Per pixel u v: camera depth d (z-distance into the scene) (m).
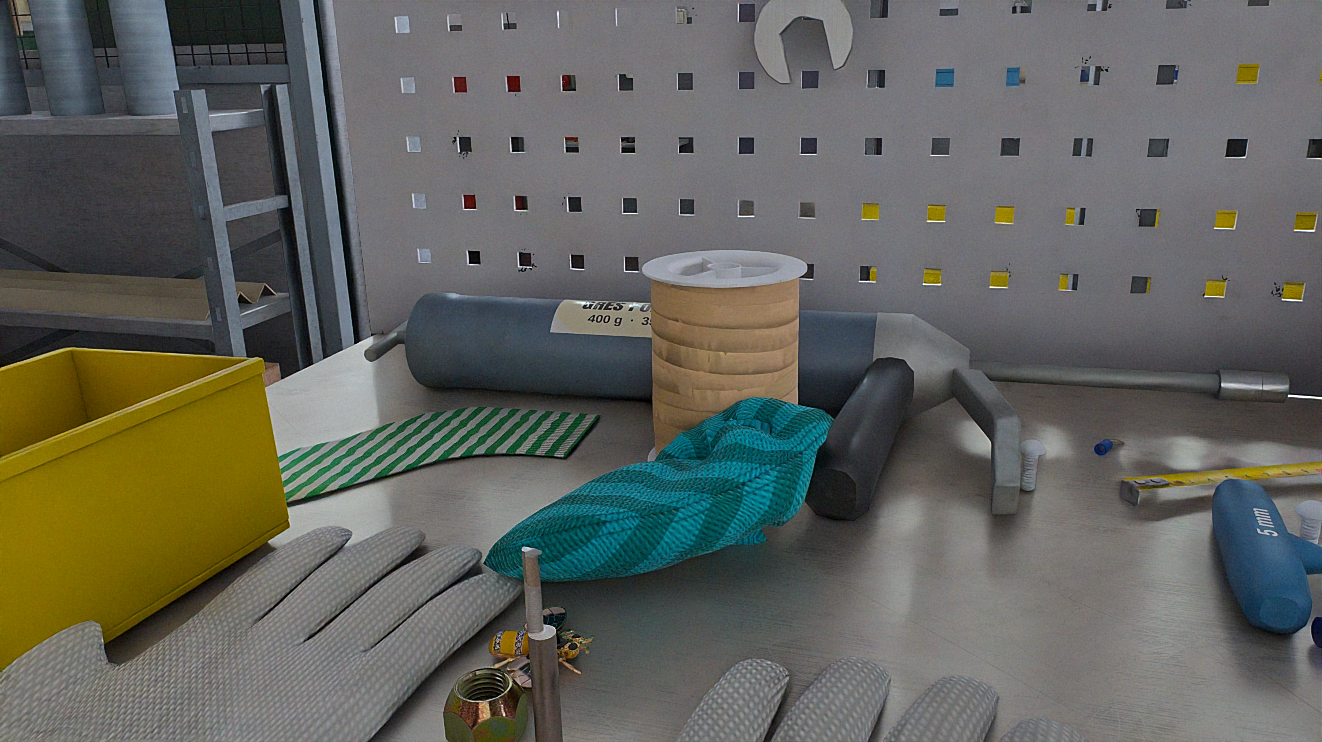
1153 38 0.530
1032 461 0.447
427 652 0.328
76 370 0.440
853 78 0.580
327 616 0.353
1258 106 0.525
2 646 0.308
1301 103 0.519
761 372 0.448
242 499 0.398
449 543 0.417
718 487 0.378
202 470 0.378
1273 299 0.550
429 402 0.587
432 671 0.325
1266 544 0.354
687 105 0.613
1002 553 0.398
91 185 2.517
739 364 0.444
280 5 2.250
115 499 0.343
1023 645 0.337
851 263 0.613
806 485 0.393
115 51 2.407
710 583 0.381
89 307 2.127
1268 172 0.533
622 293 0.663
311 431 0.546
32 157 2.545
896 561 0.394
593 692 0.318
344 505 0.455
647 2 0.602
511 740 0.292
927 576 0.383
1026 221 0.576
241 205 2.011
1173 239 0.556
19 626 0.313
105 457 0.339
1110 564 0.388
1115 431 0.519
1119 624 0.348
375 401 0.591
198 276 2.317
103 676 0.320
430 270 0.701
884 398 0.470
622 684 0.322
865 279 2.722
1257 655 0.329
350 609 0.352
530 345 0.566
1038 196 0.570
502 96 0.647
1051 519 0.426
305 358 2.289
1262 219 0.540
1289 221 0.537
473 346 0.575
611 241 0.655
